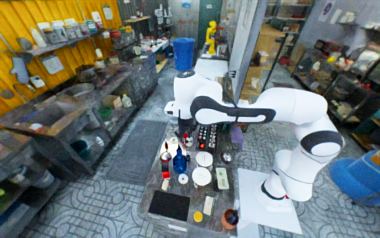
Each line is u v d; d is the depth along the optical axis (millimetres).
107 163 1958
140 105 2833
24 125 1346
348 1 3126
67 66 1934
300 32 4838
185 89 460
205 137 1111
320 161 517
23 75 1413
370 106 2451
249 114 396
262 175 1014
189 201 780
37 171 1375
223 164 947
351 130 2457
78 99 1615
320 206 1551
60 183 1576
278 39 5384
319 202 1582
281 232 1379
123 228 1402
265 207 848
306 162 551
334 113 2540
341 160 1810
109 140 2061
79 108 1557
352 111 2212
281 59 4862
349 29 3031
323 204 1566
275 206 842
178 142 1110
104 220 1451
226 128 1230
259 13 1228
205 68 2420
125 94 2646
